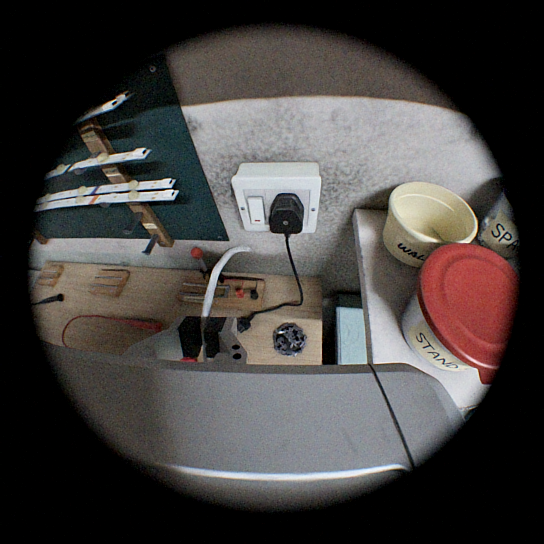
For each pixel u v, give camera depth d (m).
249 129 0.228
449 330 0.133
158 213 0.349
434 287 0.153
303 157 0.249
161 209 0.340
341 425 0.054
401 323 0.204
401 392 0.064
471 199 0.257
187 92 0.198
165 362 0.076
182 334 0.111
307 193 0.246
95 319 0.453
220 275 0.442
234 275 0.489
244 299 0.436
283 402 0.062
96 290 0.478
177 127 0.225
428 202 0.252
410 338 0.186
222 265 0.136
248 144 0.243
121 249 0.471
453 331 0.132
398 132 0.208
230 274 0.491
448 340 0.130
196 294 0.446
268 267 0.463
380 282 0.234
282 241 0.384
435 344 0.153
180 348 0.112
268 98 0.199
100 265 0.541
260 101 0.202
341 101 0.193
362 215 0.292
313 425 0.055
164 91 0.192
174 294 0.474
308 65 0.170
